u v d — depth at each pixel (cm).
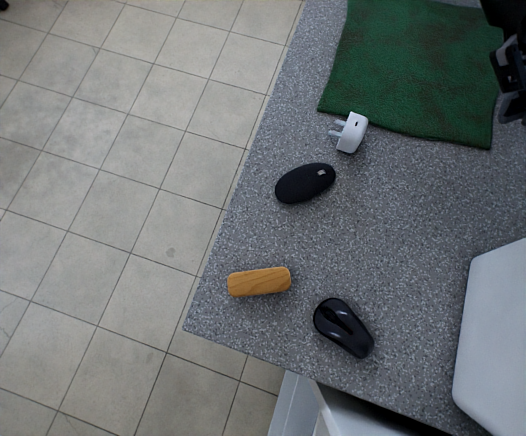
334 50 60.8
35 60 174.3
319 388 53.1
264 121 56.9
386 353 45.7
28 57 175.0
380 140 55.2
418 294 47.9
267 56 171.1
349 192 52.7
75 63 173.2
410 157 54.1
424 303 47.5
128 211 148.6
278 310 47.8
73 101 166.5
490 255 43.7
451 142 54.7
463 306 47.2
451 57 59.0
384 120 55.5
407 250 49.8
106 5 183.9
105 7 183.5
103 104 165.5
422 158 54.0
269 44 173.2
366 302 47.7
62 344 133.1
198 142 157.8
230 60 171.0
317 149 55.1
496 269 41.4
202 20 179.1
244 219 51.9
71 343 133.1
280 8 179.9
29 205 150.9
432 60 58.9
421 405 43.8
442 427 43.1
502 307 38.0
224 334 47.0
